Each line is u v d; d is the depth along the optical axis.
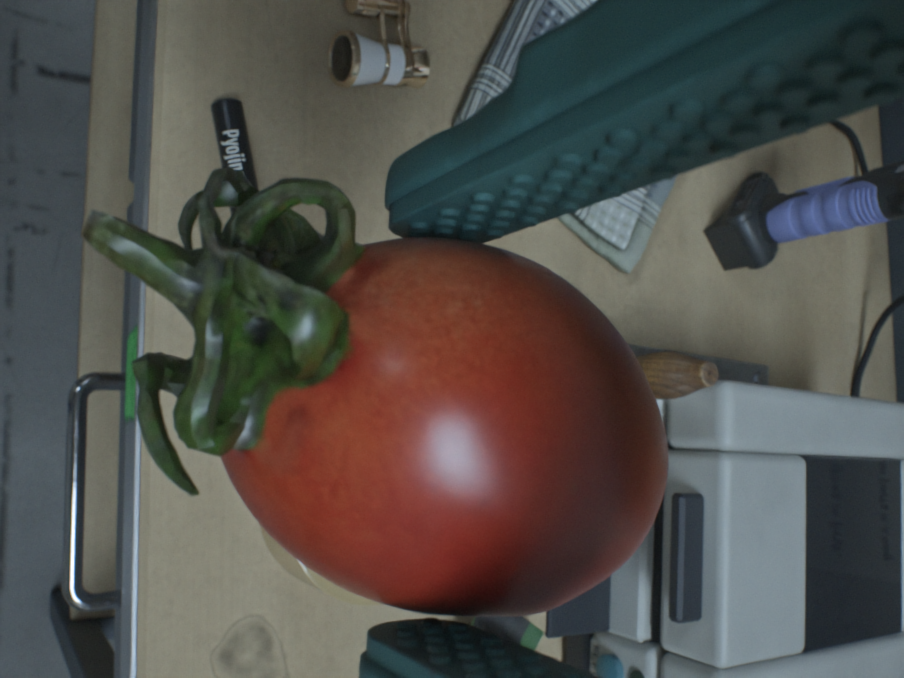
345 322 0.092
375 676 0.100
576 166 0.084
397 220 0.110
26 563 1.114
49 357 1.153
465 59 0.511
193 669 0.386
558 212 0.103
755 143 0.077
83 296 0.999
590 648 0.492
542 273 0.106
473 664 0.090
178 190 0.401
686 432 0.443
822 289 0.720
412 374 0.089
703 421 0.434
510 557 0.094
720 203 0.646
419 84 0.470
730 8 0.061
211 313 0.090
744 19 0.060
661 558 0.459
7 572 1.100
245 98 0.425
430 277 0.096
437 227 0.113
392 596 0.100
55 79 1.186
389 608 0.449
